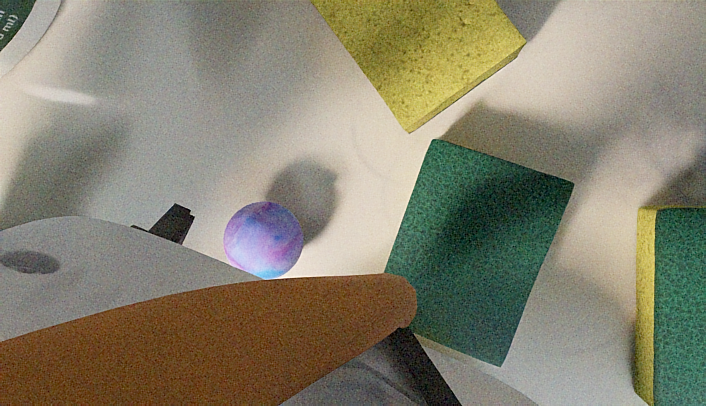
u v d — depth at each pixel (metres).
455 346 0.185
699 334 0.164
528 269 0.177
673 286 0.165
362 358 0.063
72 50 0.249
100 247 0.059
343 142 0.216
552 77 0.193
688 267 0.163
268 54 0.223
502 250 0.179
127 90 0.242
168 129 0.237
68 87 0.251
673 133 0.184
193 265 0.067
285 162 0.223
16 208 0.263
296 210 0.223
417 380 0.059
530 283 0.177
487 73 0.188
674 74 0.183
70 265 0.051
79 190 0.252
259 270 0.194
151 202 0.241
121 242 0.063
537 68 0.195
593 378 0.195
